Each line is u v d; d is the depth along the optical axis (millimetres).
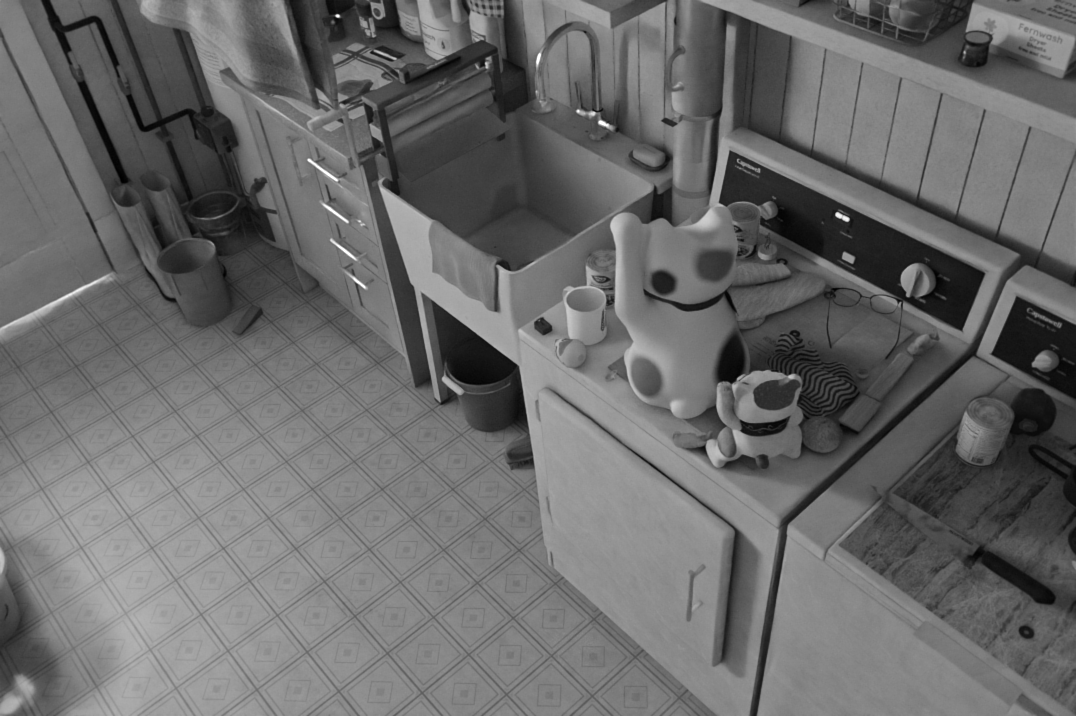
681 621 2137
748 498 1738
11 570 2849
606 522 2168
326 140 2680
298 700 2501
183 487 3025
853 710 1843
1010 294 1842
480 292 2446
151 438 3180
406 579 2735
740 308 2045
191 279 3389
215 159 3872
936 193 2023
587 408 2032
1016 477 1706
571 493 2231
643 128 2622
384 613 2663
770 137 2292
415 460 3038
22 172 3389
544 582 2697
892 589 1571
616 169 2598
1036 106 1506
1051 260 1902
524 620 2619
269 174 3262
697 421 1861
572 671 2506
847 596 1662
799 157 2166
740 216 2146
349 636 2621
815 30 1742
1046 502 1665
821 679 1874
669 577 2069
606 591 2468
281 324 3531
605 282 2059
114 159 3530
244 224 3981
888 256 2027
